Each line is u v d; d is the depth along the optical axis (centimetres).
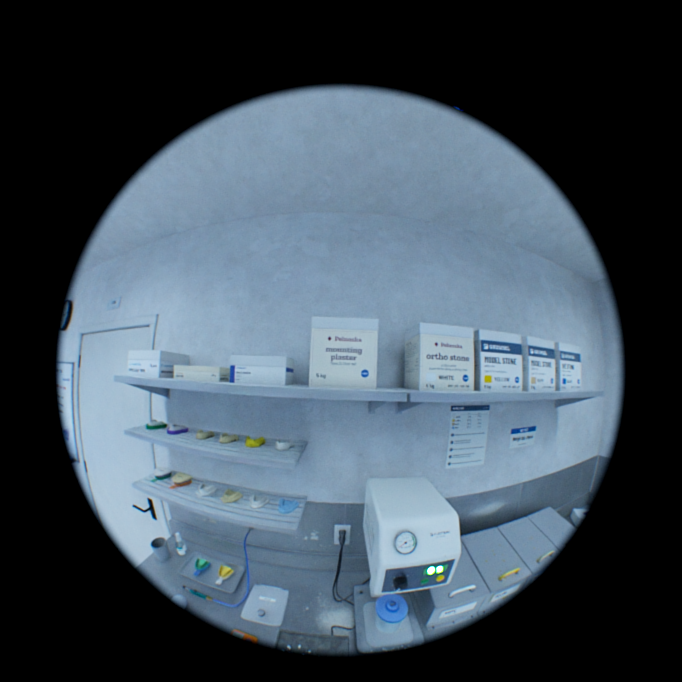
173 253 74.5
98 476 68.6
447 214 68.1
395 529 34.5
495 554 48.4
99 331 72.9
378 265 73.4
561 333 72.2
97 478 68.5
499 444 69.8
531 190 40.6
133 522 67.4
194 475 69.4
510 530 57.5
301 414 70.7
